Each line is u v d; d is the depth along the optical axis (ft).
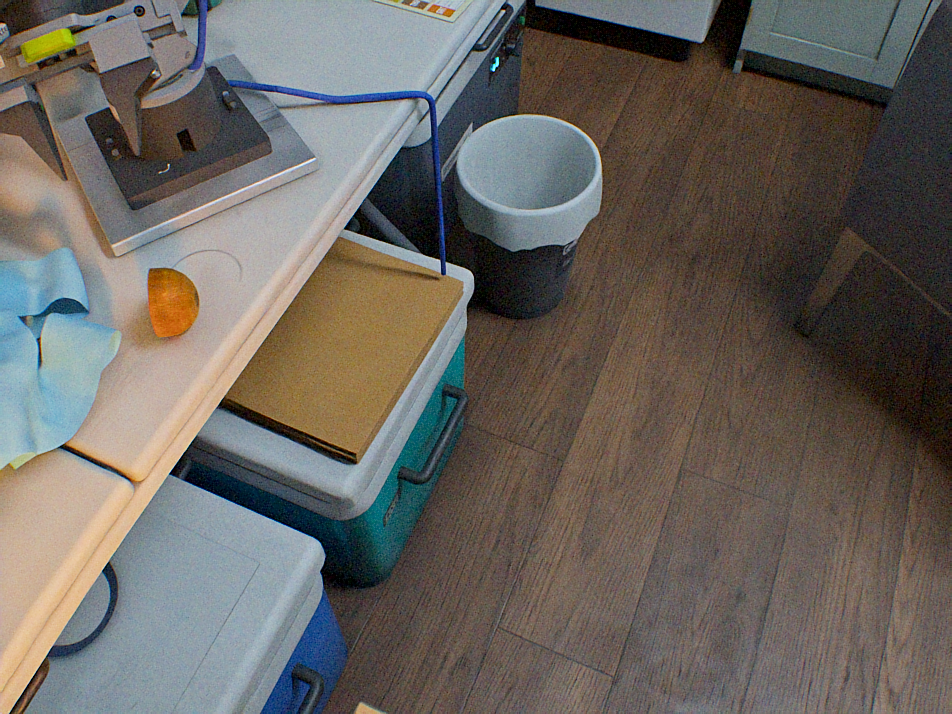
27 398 1.865
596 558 4.250
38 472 1.923
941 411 4.698
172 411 2.017
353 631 4.064
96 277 2.283
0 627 1.699
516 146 4.827
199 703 2.633
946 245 3.728
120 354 2.122
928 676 3.817
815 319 4.893
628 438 4.661
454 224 5.699
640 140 6.156
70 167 2.562
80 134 2.579
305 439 3.166
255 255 2.314
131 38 1.819
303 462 3.147
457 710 3.832
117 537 1.931
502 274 4.804
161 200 2.385
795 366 4.918
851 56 5.992
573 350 5.034
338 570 4.093
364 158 2.551
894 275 5.315
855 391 4.801
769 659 3.918
